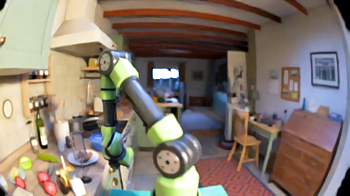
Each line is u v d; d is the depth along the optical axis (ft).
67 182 1.476
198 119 18.020
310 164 3.285
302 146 3.949
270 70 7.969
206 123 16.330
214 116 19.564
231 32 10.429
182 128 14.648
